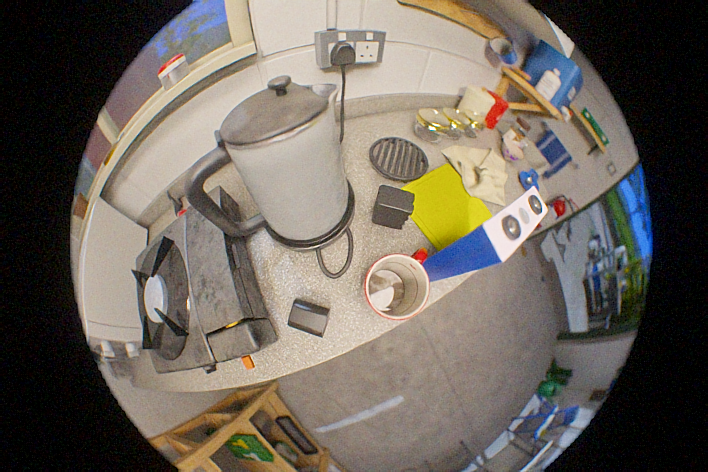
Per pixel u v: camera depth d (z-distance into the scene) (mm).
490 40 202
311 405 863
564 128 491
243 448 302
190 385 179
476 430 746
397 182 364
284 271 291
